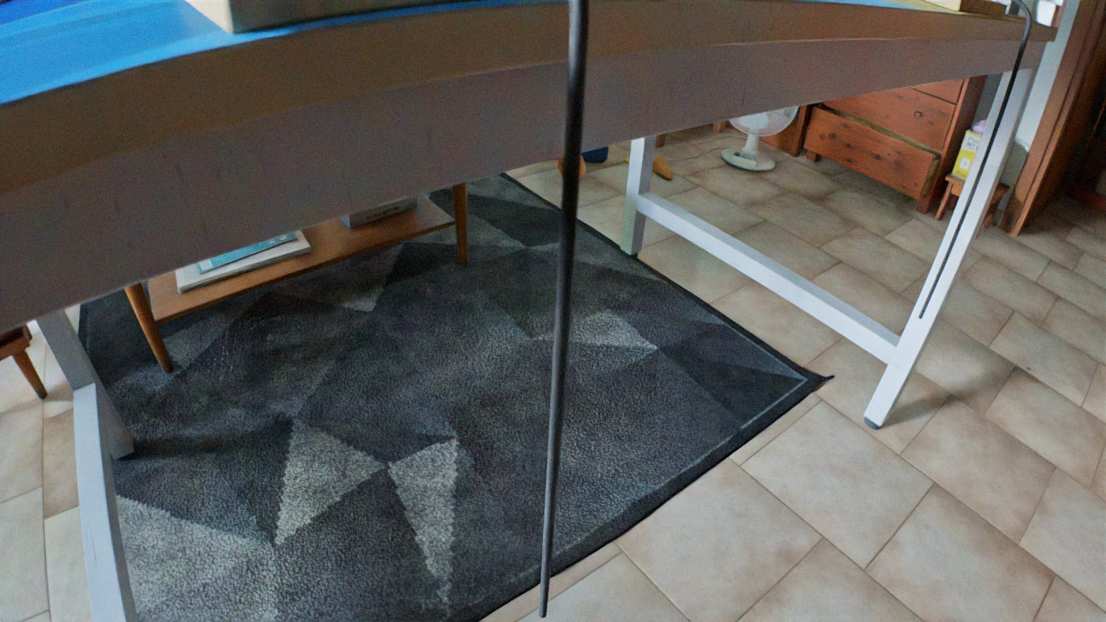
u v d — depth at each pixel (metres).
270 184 0.196
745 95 0.331
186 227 0.184
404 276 1.704
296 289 1.636
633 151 1.635
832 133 2.350
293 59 0.170
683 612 0.925
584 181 2.281
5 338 1.108
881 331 1.198
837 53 0.370
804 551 1.015
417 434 1.227
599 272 1.751
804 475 1.162
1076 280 1.875
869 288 1.749
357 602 0.914
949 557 0.982
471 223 1.970
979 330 1.587
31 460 1.076
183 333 1.458
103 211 0.163
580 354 1.451
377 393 1.318
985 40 0.549
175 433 1.180
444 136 0.229
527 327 1.531
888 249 1.965
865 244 1.984
